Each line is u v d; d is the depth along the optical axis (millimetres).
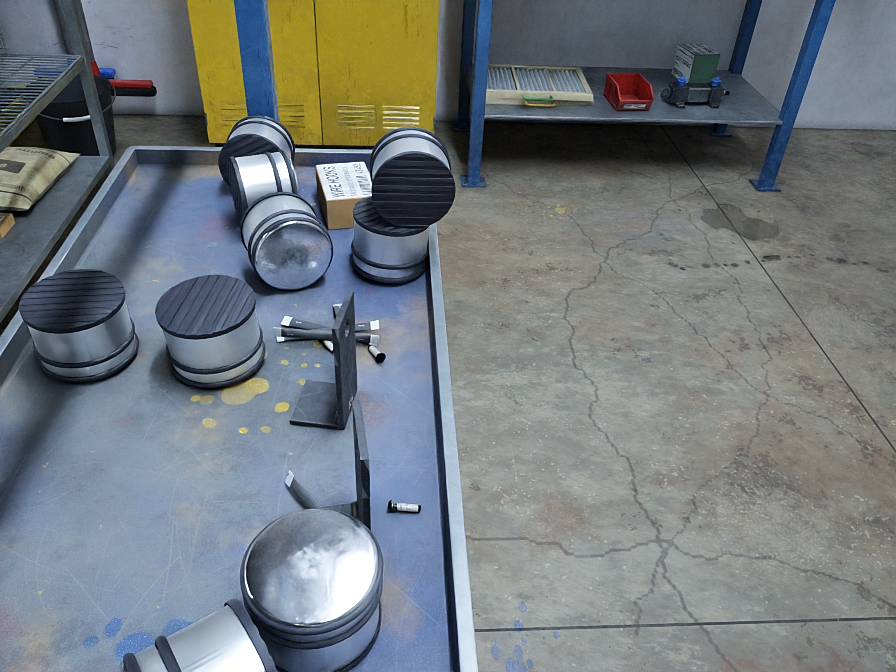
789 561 1505
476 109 2600
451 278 2268
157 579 577
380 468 676
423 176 832
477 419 1789
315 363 788
